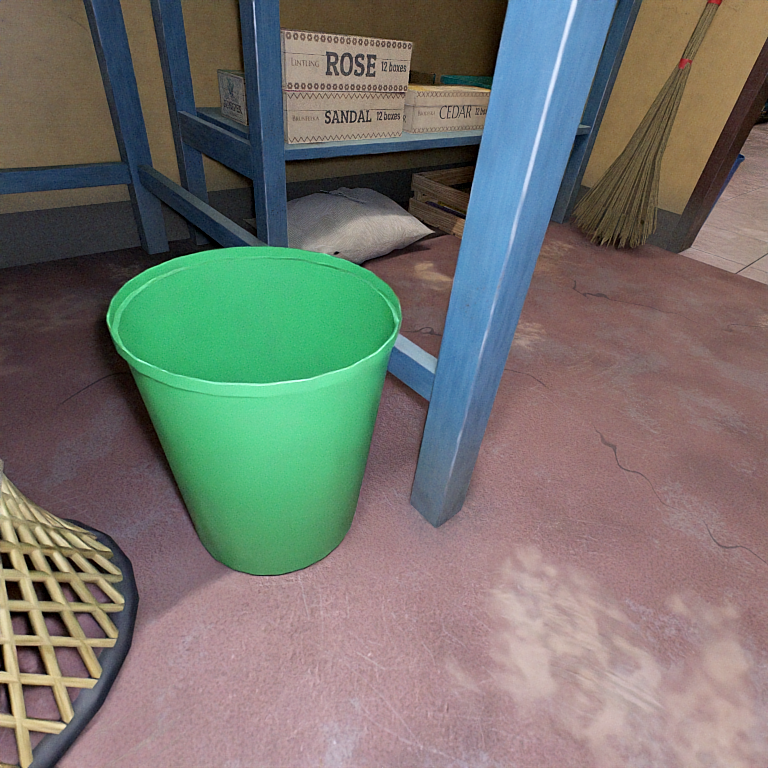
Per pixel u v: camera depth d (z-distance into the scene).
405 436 0.719
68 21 0.891
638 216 1.379
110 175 1.012
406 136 1.058
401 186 1.634
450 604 0.516
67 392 0.726
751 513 0.664
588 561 0.576
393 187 1.612
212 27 1.042
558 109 0.321
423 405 0.783
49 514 0.450
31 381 0.738
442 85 1.183
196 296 0.503
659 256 1.471
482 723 0.431
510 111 0.331
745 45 1.235
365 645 0.474
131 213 1.121
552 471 0.691
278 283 0.539
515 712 0.440
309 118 0.884
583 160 1.524
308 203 1.171
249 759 0.395
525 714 0.440
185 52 0.984
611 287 1.246
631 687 0.468
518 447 0.724
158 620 0.475
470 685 0.455
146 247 1.130
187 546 0.541
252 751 0.399
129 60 0.928
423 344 0.934
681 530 0.628
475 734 0.424
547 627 0.506
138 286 0.439
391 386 0.816
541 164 0.340
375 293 0.488
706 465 0.733
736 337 1.085
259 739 0.406
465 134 1.150
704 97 1.330
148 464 0.630
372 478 0.647
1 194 0.914
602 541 0.601
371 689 0.444
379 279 0.482
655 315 1.137
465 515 0.612
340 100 0.907
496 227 0.372
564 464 0.704
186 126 1.017
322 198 1.181
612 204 1.426
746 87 1.255
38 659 0.439
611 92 1.432
